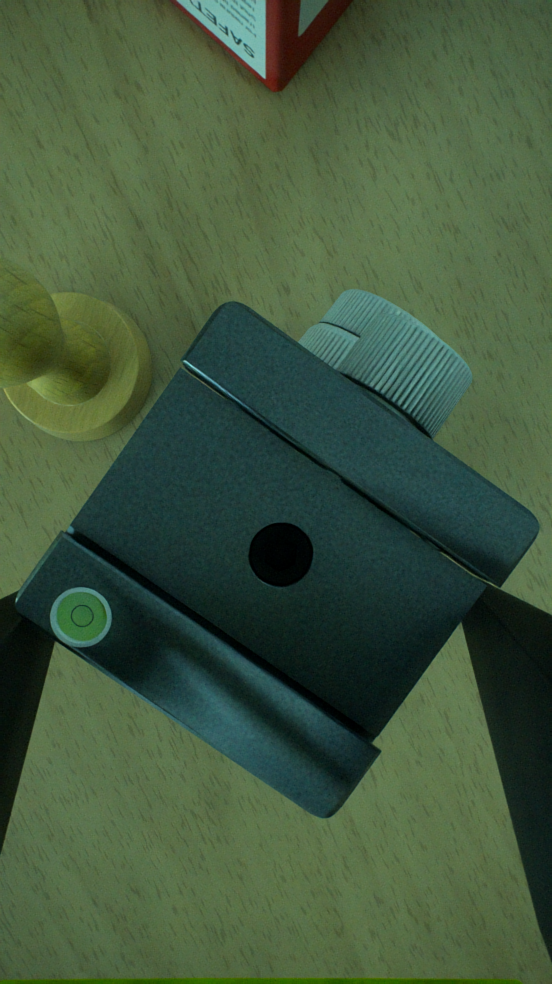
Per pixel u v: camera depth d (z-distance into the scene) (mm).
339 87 211
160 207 211
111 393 197
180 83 209
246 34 189
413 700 223
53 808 221
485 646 118
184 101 209
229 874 225
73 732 220
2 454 214
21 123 208
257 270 213
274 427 108
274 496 113
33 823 222
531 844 98
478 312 216
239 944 226
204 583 114
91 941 225
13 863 222
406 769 224
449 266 215
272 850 225
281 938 226
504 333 217
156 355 214
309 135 211
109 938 225
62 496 215
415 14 210
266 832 224
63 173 210
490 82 212
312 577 115
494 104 212
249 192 212
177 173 211
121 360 196
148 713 221
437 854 226
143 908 224
